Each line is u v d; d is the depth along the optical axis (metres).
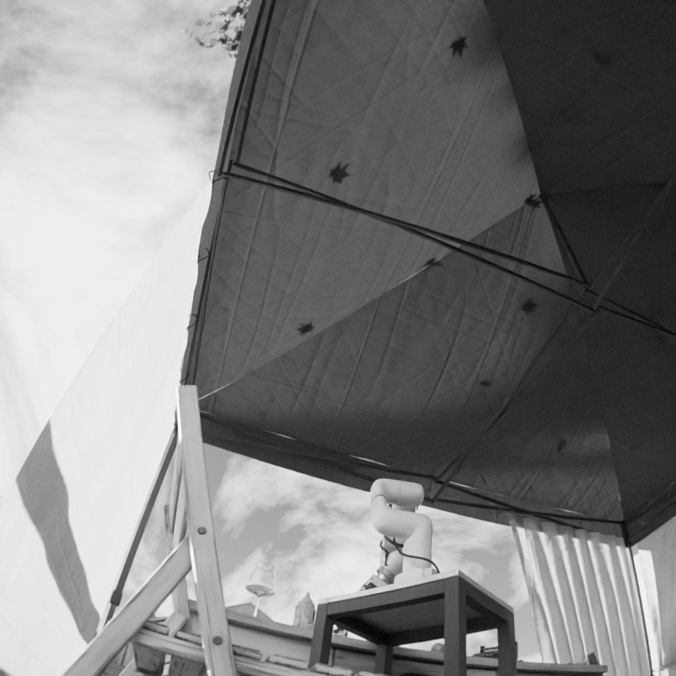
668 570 2.615
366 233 2.273
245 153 1.846
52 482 0.983
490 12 1.665
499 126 2.117
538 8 1.559
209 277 2.059
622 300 2.536
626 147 2.031
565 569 2.651
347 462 2.859
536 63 1.807
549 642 2.282
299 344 2.739
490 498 2.989
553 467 2.962
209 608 0.587
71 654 1.490
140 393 1.669
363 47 1.628
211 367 2.659
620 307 1.979
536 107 2.041
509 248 2.667
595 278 1.936
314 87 1.700
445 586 1.066
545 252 2.687
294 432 2.903
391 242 2.380
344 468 2.853
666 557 2.670
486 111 2.020
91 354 1.039
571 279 1.942
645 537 2.886
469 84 1.881
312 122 1.797
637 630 2.471
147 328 1.480
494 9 1.644
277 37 1.550
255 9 1.359
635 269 2.422
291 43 1.570
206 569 0.623
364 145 1.923
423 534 1.374
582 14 1.504
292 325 2.593
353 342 2.731
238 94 1.534
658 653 2.362
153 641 0.575
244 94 1.684
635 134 1.931
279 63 1.614
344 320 2.716
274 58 1.600
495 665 1.455
